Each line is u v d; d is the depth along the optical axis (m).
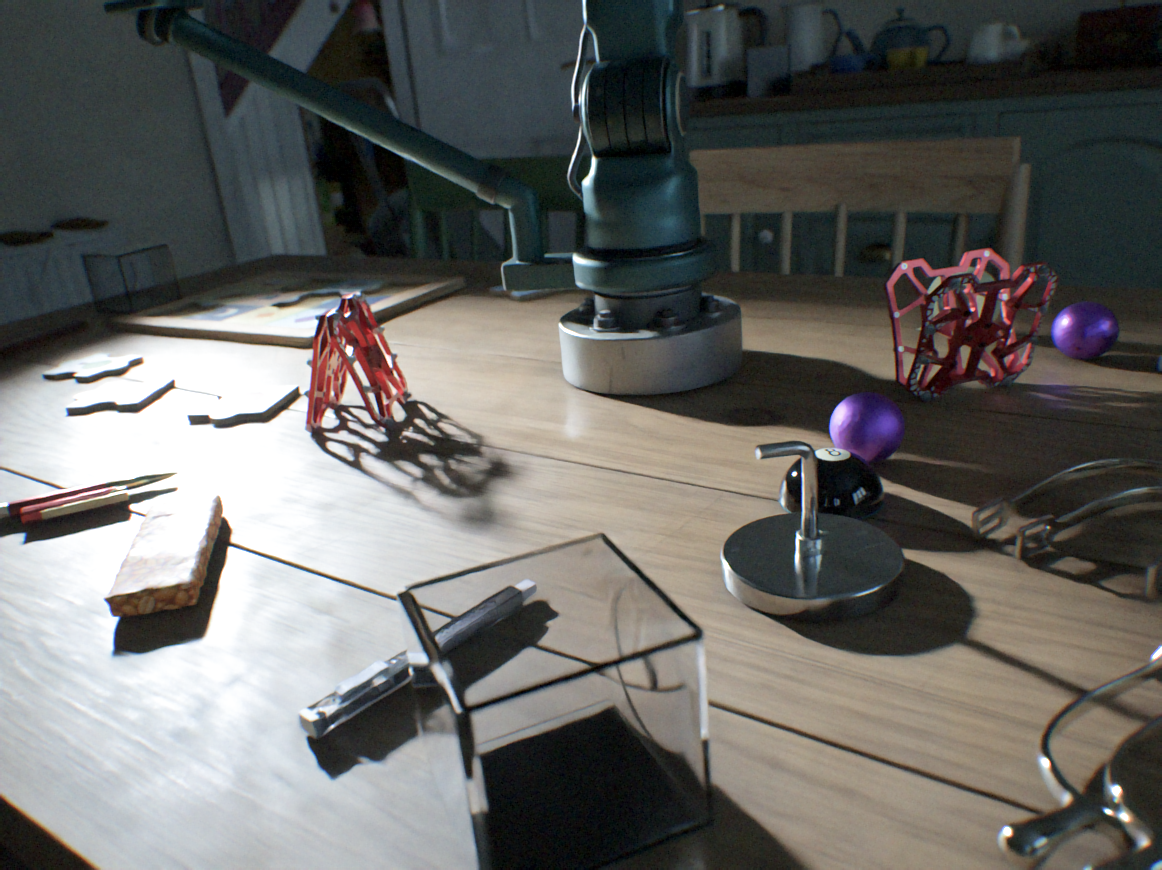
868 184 1.068
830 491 0.498
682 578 0.464
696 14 2.358
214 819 0.340
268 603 0.482
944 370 0.639
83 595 0.509
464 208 1.437
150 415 0.799
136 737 0.389
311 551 0.531
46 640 0.469
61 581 0.528
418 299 1.092
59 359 1.021
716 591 0.449
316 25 4.218
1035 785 0.316
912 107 1.998
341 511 0.578
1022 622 0.402
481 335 0.937
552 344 0.880
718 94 2.375
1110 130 1.808
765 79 2.256
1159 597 0.409
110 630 0.472
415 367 0.856
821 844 0.302
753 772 0.335
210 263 2.614
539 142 2.956
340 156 5.235
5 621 0.491
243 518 0.582
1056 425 0.592
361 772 0.355
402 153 0.785
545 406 0.721
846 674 0.381
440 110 3.107
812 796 0.322
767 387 0.712
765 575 0.433
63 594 0.513
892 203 1.058
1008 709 0.352
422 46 3.055
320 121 5.412
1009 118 1.900
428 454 0.652
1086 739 0.334
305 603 0.478
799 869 0.294
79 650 0.457
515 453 0.638
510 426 0.688
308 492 0.610
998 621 0.404
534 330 0.935
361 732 0.377
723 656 0.401
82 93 2.271
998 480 0.529
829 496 0.498
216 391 0.847
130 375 0.929
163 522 0.551
